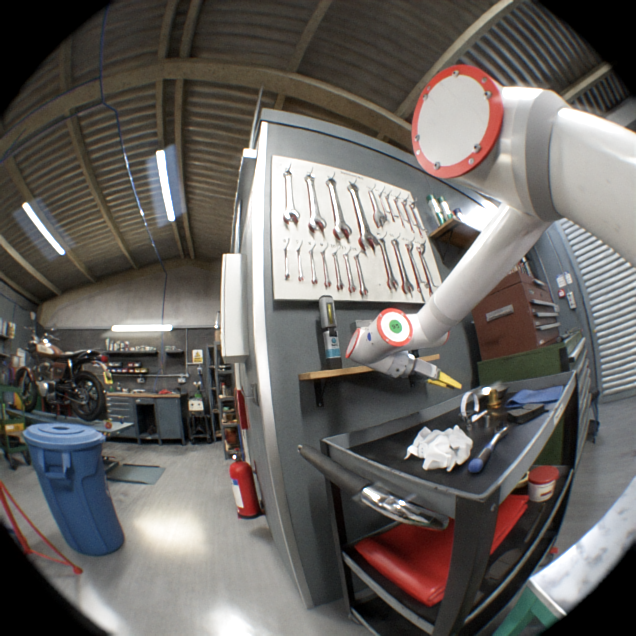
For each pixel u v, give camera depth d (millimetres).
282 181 865
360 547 406
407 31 810
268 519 1001
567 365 542
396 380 846
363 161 1192
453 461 310
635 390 716
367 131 2041
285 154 965
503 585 125
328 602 450
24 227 1199
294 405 679
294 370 710
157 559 541
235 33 864
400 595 231
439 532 398
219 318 4604
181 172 2439
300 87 1356
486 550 128
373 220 1001
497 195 145
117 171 1907
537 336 709
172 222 3372
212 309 4591
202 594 401
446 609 104
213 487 1687
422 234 1132
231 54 1100
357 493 209
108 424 1530
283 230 798
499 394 613
